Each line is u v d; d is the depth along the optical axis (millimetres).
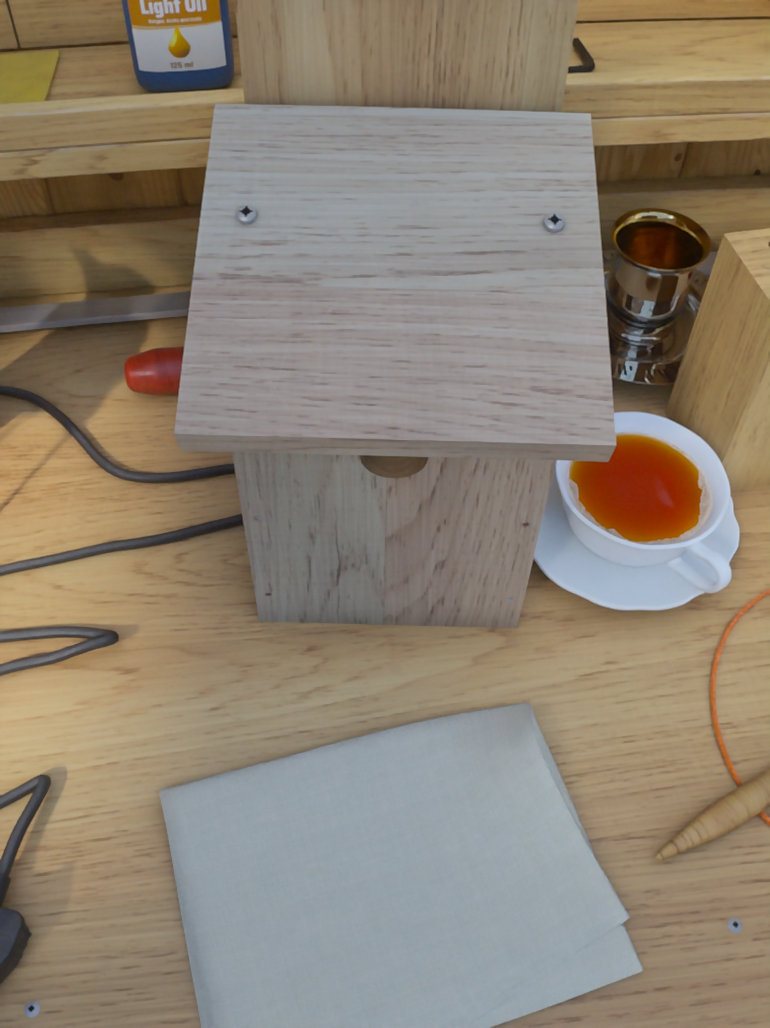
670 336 775
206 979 487
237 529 659
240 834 529
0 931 481
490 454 433
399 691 591
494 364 436
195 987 490
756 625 621
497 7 456
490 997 486
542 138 485
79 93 591
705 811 537
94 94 590
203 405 427
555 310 447
